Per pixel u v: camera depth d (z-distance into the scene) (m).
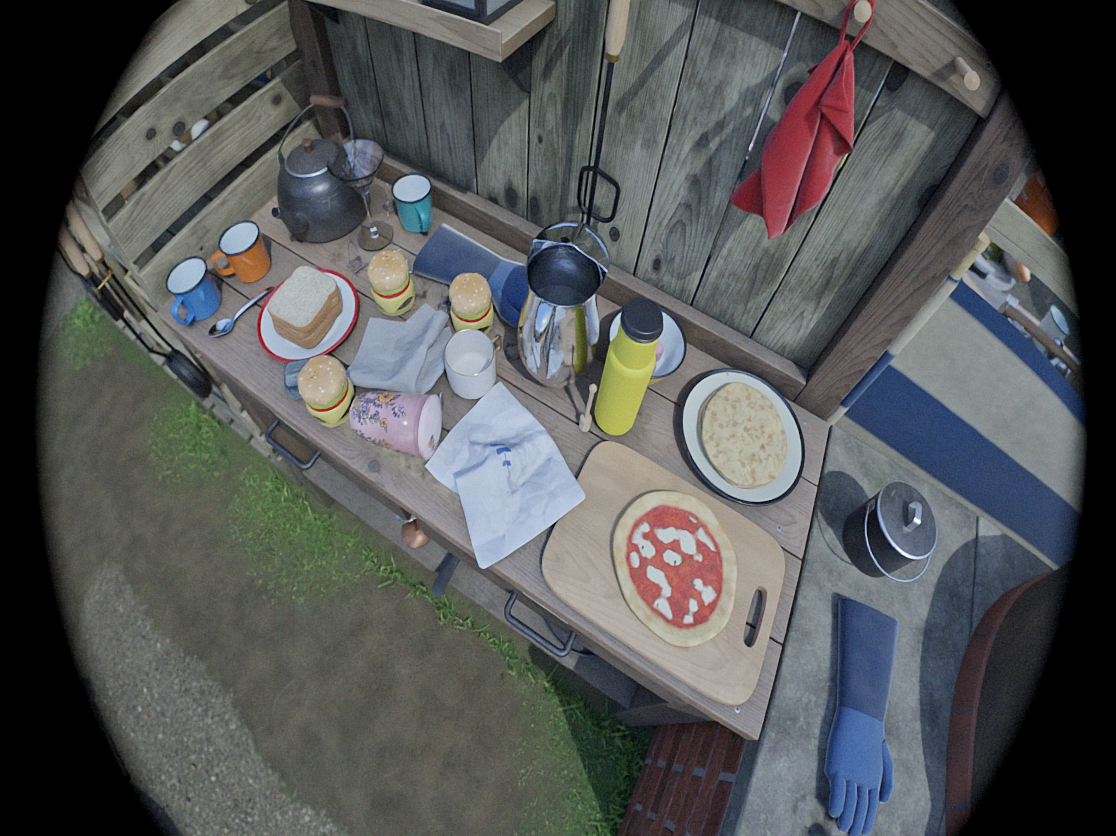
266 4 0.857
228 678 1.344
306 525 1.582
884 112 0.528
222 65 0.813
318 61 0.904
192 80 0.769
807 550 0.845
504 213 0.971
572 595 0.680
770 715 0.716
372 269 0.826
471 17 0.583
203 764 1.227
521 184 0.915
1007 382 0.782
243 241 0.905
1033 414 0.776
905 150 0.542
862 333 0.716
